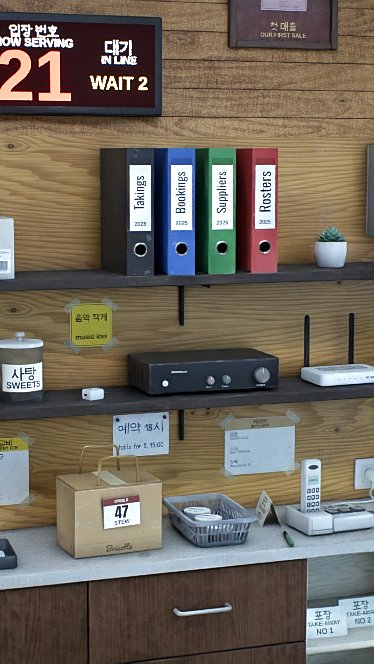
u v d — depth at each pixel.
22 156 3.313
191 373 3.310
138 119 3.417
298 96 3.548
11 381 3.198
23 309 3.360
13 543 3.298
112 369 3.454
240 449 3.595
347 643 3.390
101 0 3.349
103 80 3.320
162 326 3.483
